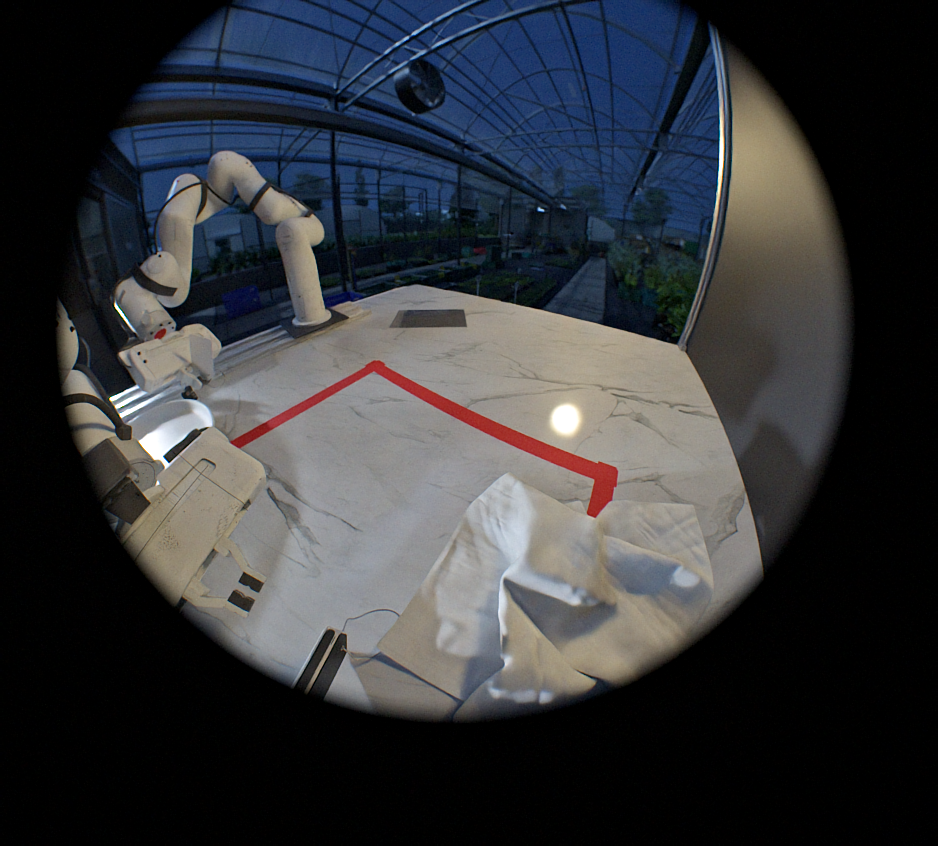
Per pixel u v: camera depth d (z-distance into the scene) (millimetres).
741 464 163
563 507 182
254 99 1125
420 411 348
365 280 4503
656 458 230
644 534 144
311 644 64
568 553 130
